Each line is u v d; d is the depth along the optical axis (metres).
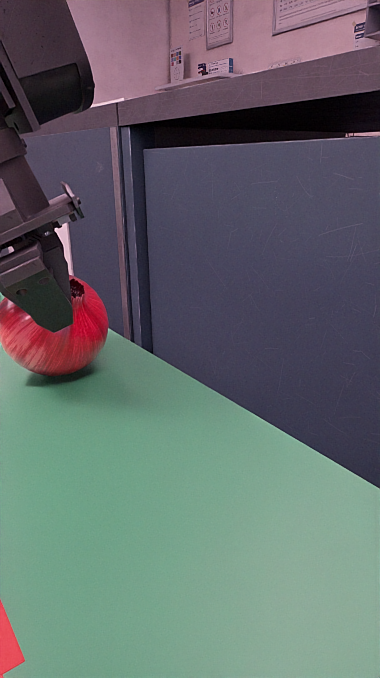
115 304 1.036
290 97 0.555
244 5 3.597
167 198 0.846
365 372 0.591
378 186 0.524
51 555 0.191
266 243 0.677
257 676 0.146
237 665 0.149
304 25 3.216
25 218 0.295
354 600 0.170
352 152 0.540
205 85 0.663
